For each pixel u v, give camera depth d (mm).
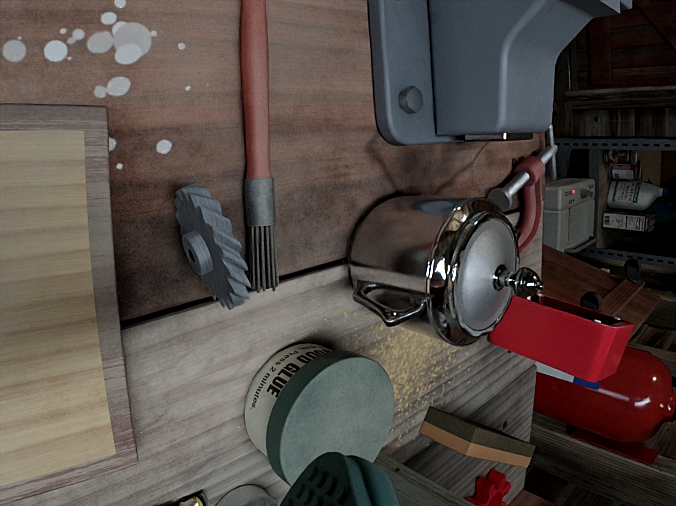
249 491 266
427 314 251
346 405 253
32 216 167
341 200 294
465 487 463
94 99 190
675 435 792
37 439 177
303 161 270
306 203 276
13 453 170
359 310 318
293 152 265
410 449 383
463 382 423
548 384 669
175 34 209
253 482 277
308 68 263
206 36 220
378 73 290
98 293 190
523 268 244
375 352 334
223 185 239
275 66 249
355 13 280
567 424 745
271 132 253
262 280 245
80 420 189
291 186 267
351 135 292
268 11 240
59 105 169
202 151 228
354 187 300
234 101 236
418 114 310
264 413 247
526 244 428
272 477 287
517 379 508
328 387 242
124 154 203
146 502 230
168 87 212
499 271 255
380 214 285
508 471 532
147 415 226
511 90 279
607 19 2246
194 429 245
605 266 1738
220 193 238
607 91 2298
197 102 223
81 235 182
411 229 259
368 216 294
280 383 249
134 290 215
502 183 421
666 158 2056
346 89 284
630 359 609
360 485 66
